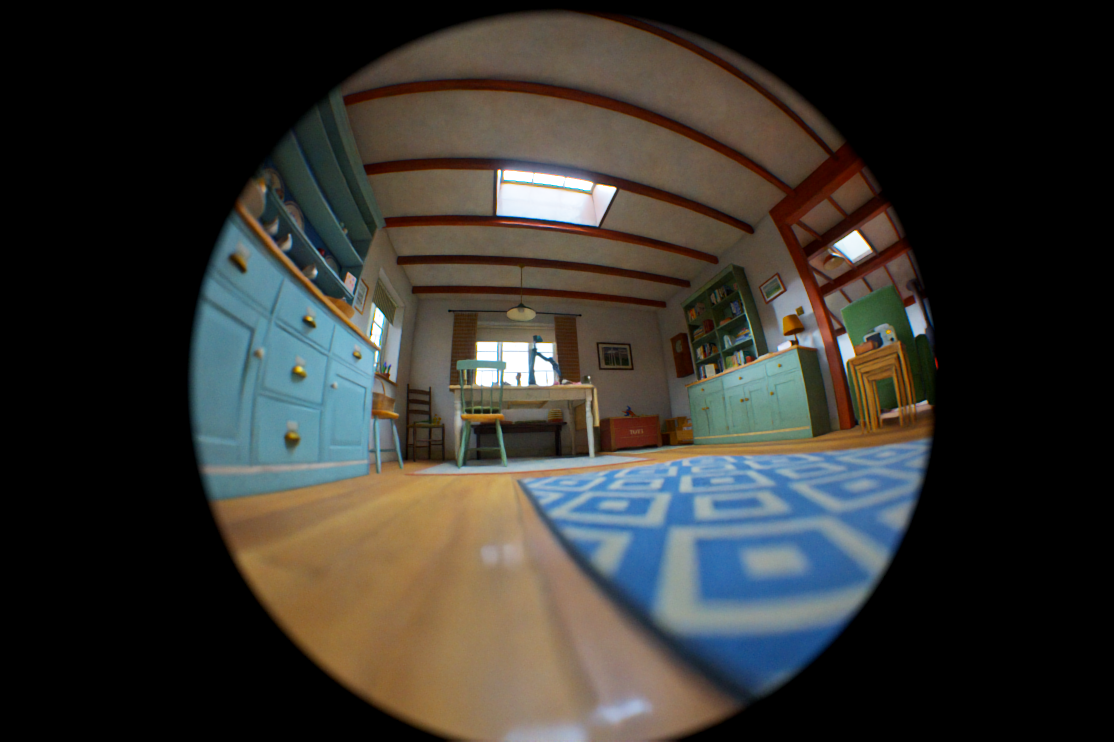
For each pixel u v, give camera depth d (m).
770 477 0.726
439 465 2.239
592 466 1.821
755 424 2.210
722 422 2.653
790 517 0.374
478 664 0.153
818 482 0.519
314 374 0.916
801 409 1.721
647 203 2.277
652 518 0.556
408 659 0.141
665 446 3.499
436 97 1.095
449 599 0.261
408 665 0.133
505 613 0.241
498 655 0.169
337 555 0.316
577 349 4.054
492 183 1.976
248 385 0.518
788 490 0.539
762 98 0.953
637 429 3.576
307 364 0.862
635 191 2.039
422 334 3.630
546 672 0.149
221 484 0.347
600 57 0.927
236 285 0.417
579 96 1.181
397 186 1.786
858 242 2.647
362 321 2.053
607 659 0.161
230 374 0.435
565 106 1.317
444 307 3.801
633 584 0.286
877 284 2.935
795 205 1.785
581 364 4.099
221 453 0.371
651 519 0.549
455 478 1.440
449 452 3.343
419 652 0.155
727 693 0.087
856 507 0.292
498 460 2.876
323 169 0.959
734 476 0.866
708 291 3.100
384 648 0.146
